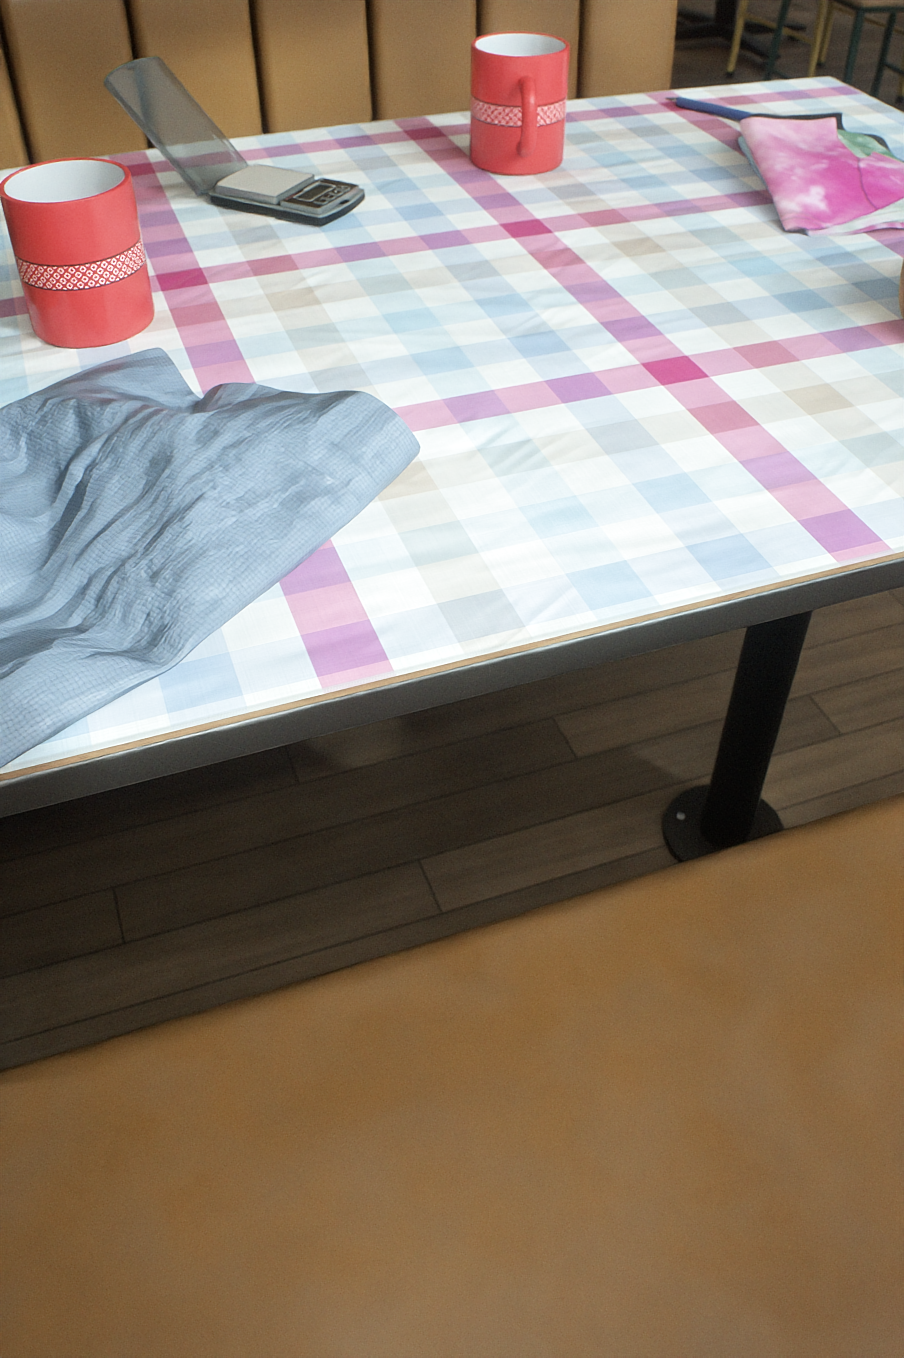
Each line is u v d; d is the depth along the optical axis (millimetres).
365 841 1384
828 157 908
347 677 499
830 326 746
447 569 554
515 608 533
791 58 3898
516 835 1392
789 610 569
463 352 715
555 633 521
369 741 1505
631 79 1499
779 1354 553
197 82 1321
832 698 1567
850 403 673
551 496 600
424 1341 558
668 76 1516
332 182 891
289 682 497
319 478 559
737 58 3883
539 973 713
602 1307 570
